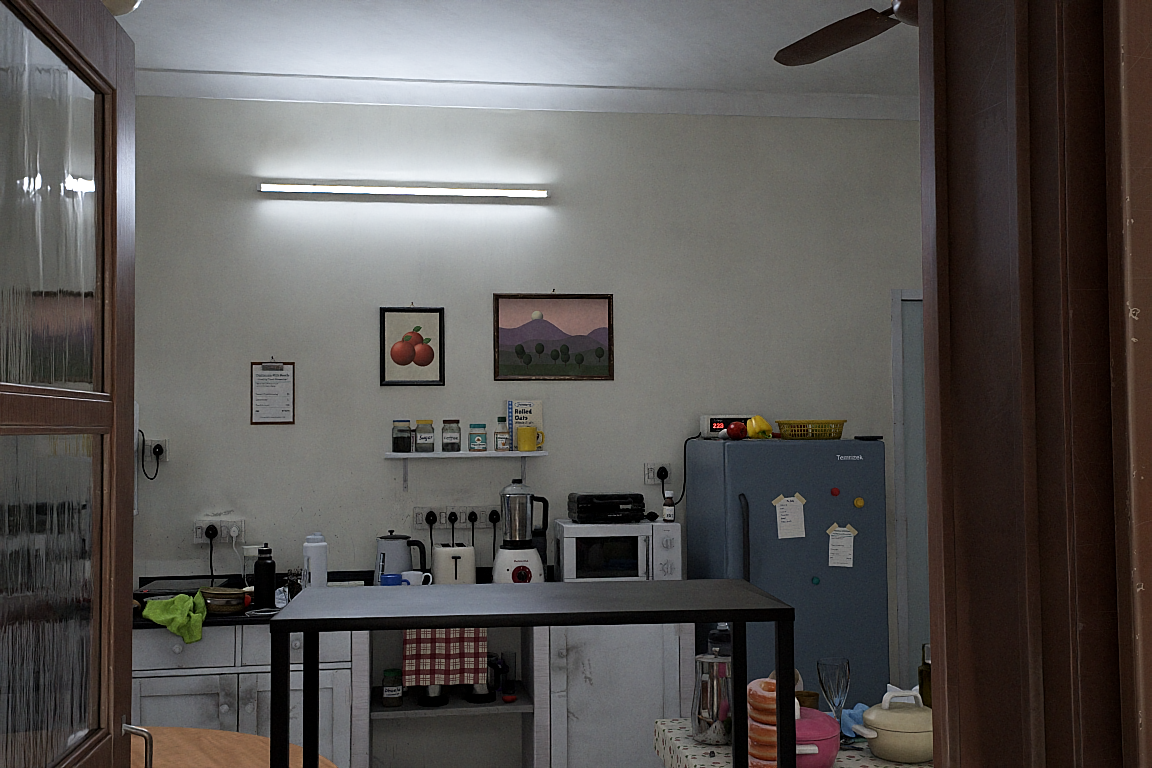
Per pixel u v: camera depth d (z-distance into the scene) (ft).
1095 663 2.567
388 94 15.762
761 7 13.098
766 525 14.061
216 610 13.265
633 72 15.424
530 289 16.034
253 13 13.167
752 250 16.520
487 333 15.924
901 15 9.041
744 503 13.875
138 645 13.203
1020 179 2.705
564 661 14.424
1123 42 2.462
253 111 15.580
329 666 13.498
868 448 14.286
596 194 16.220
